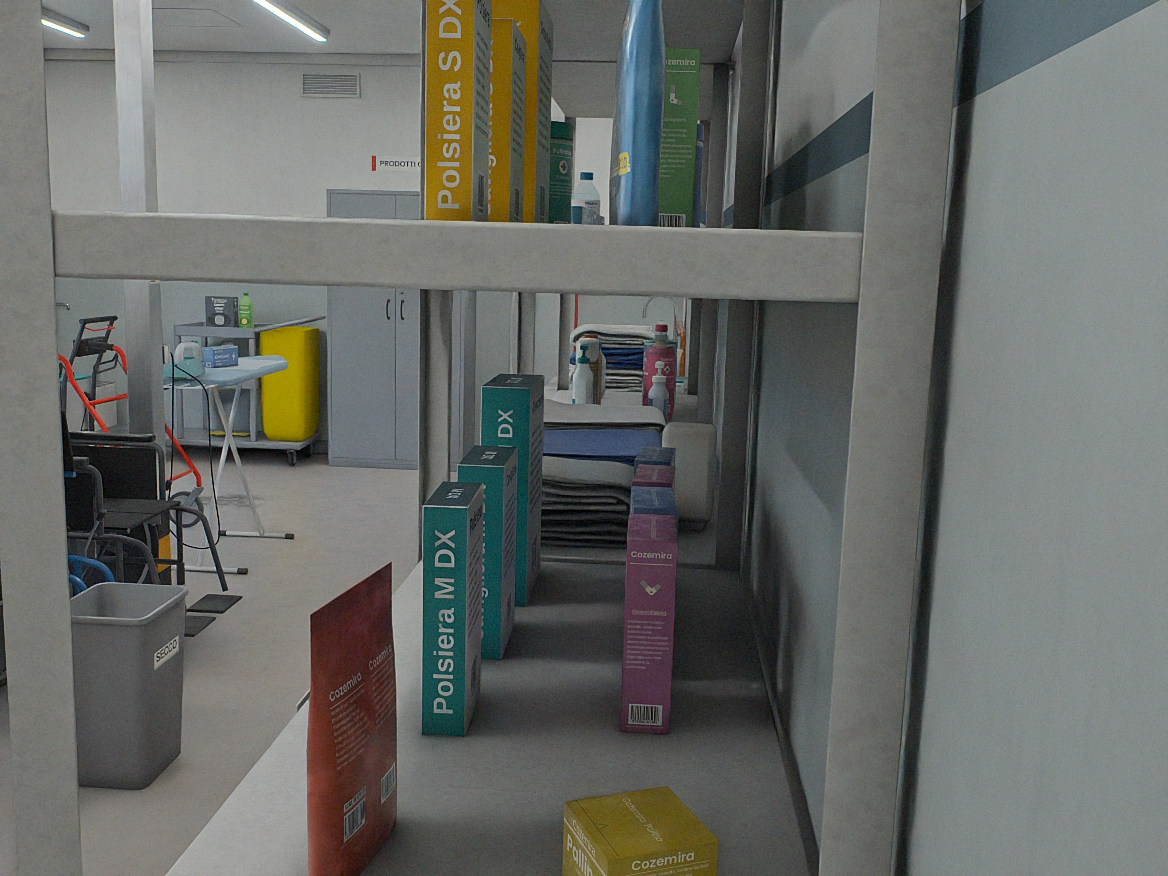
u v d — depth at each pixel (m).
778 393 1.251
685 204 1.063
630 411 2.436
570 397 3.396
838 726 0.540
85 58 7.482
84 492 3.632
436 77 0.901
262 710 3.472
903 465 0.517
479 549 1.047
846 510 0.522
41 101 0.520
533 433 1.363
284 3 5.793
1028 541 0.398
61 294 7.799
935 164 0.494
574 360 4.004
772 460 1.286
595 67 2.524
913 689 0.560
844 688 0.536
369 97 7.422
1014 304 0.425
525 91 1.264
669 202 1.062
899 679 0.534
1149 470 0.302
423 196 1.486
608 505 1.644
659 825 0.699
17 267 0.534
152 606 3.131
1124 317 0.323
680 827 0.697
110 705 2.893
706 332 2.515
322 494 6.546
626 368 4.089
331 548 5.373
